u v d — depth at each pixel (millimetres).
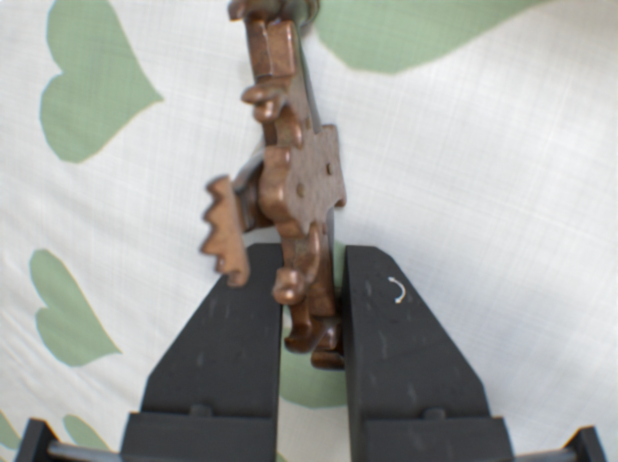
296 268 135
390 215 177
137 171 211
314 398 222
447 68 151
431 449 98
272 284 148
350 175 176
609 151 140
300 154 135
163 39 183
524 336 174
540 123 146
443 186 166
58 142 224
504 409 188
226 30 172
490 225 164
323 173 151
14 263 277
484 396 117
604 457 98
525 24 136
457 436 100
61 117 217
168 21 179
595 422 175
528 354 176
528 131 148
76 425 324
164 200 211
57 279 263
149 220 219
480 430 101
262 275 151
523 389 182
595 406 172
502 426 102
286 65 133
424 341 132
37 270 268
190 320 135
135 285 238
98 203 227
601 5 124
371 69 160
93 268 246
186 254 218
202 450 96
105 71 198
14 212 258
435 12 145
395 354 128
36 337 298
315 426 229
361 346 130
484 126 153
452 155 161
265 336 131
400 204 174
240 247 106
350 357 140
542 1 131
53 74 210
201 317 136
